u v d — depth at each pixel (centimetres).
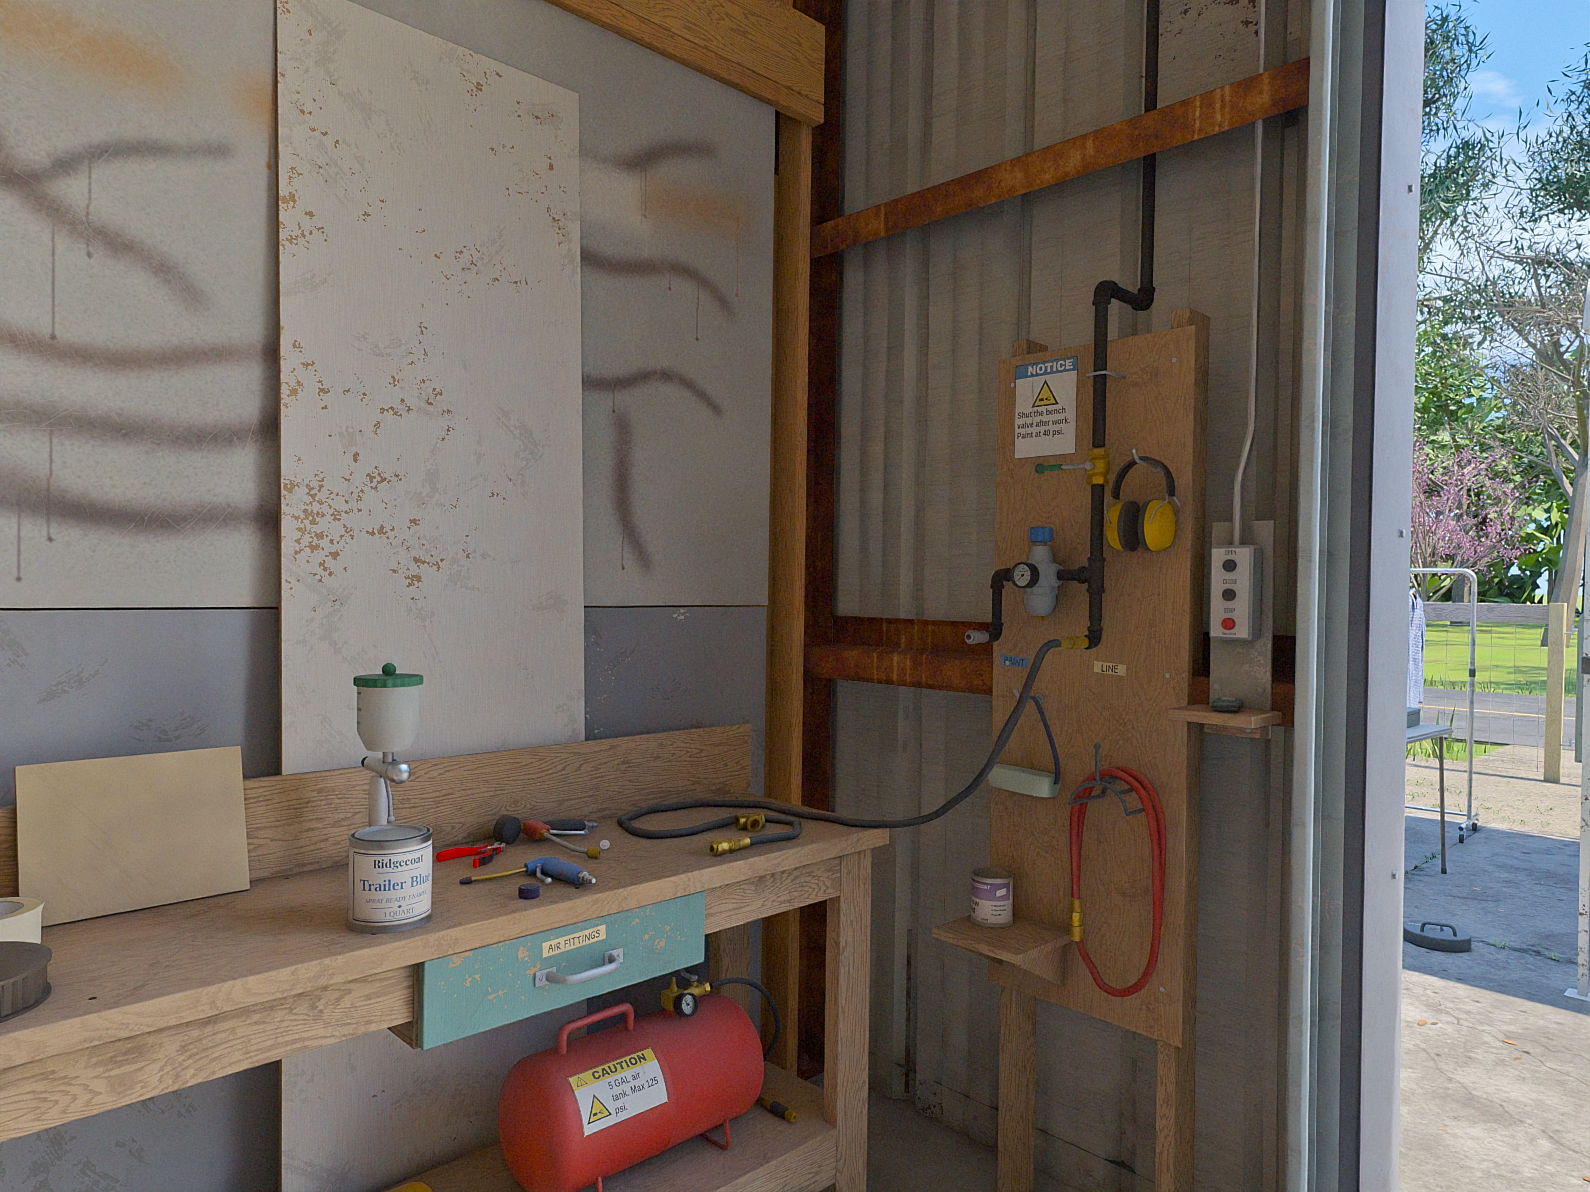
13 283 151.5
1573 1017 334.7
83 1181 159.9
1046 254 239.1
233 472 172.1
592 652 221.7
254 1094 176.5
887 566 273.4
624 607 227.3
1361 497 173.1
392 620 186.3
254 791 162.7
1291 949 172.3
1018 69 247.0
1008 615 221.4
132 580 162.4
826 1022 203.2
